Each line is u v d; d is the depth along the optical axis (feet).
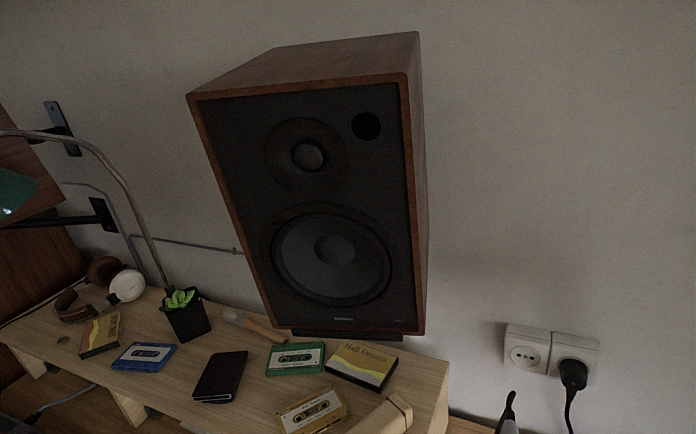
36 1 2.380
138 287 2.993
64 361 2.493
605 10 1.281
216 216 2.619
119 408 2.764
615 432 2.069
